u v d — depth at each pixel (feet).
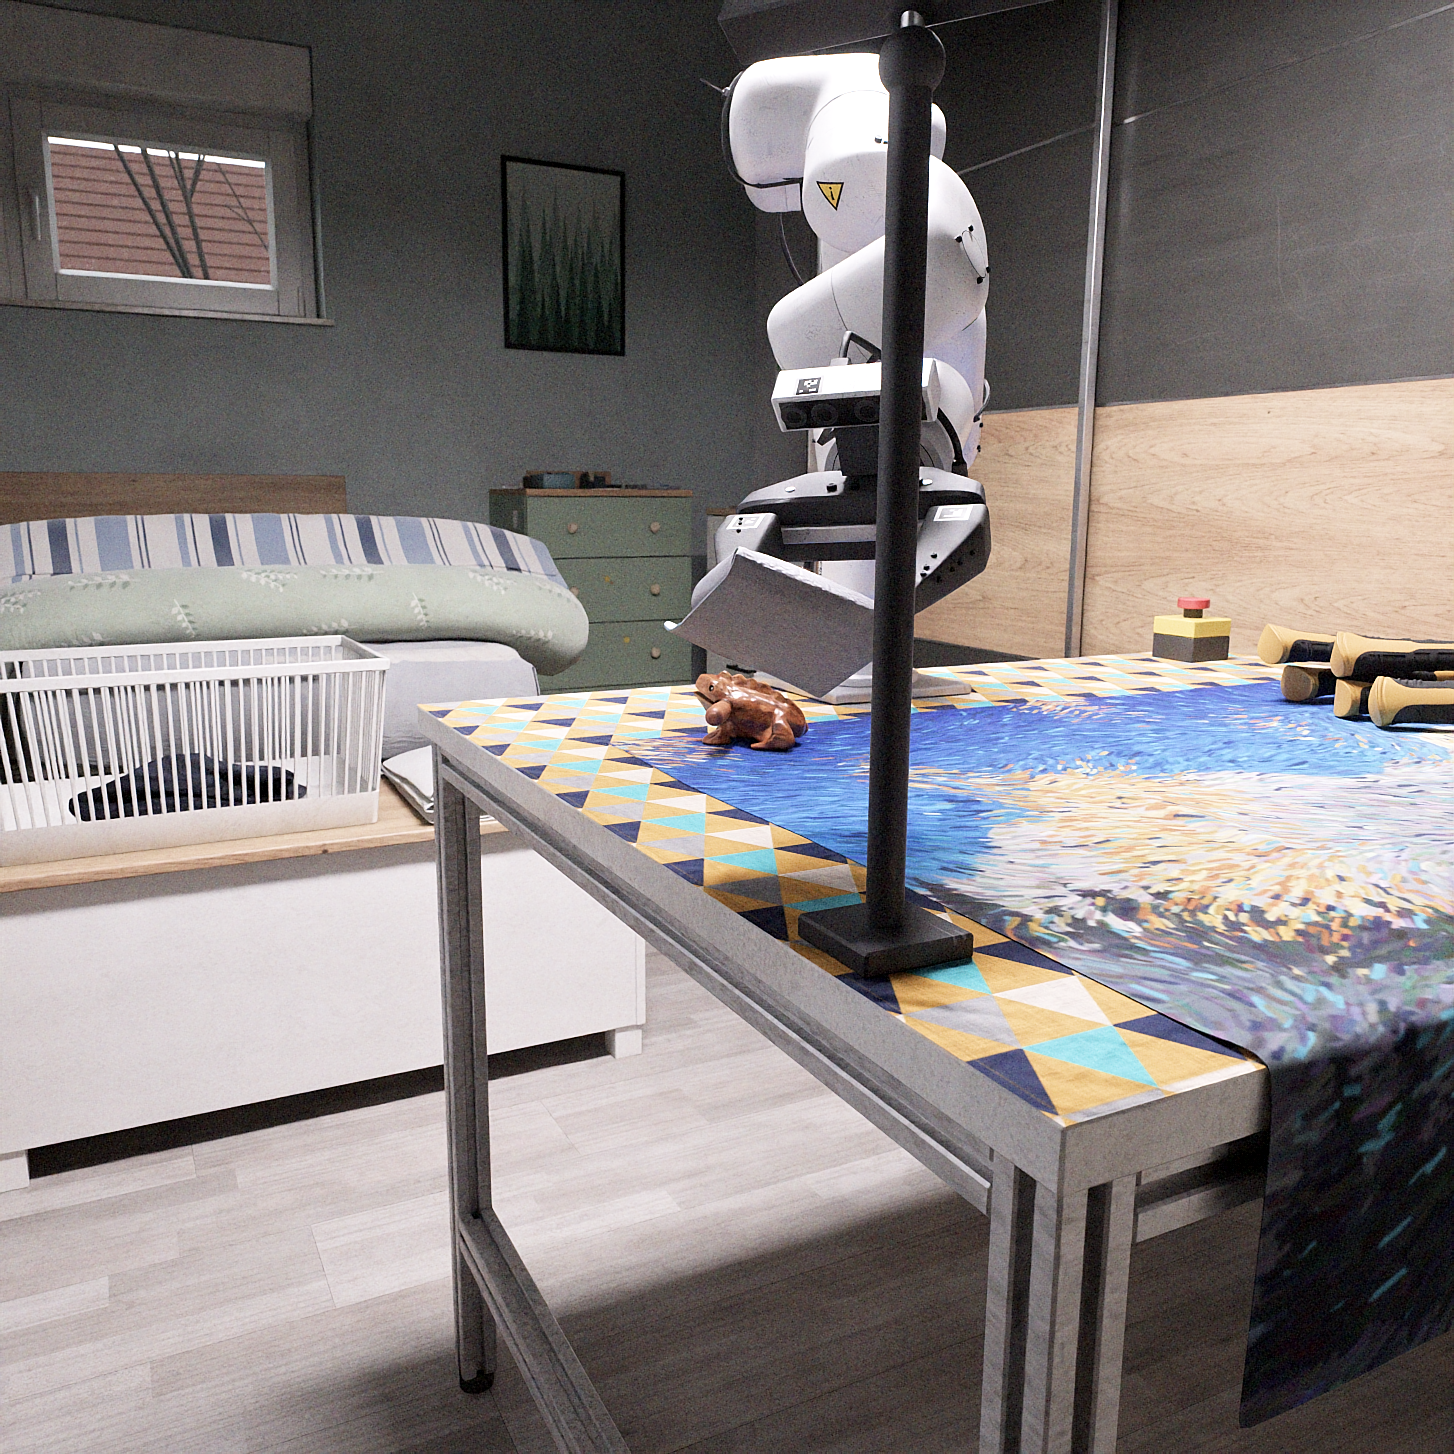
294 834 6.042
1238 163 6.692
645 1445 4.152
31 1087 5.584
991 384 8.453
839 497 2.254
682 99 14.569
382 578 7.652
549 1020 6.724
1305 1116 1.520
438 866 4.075
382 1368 4.510
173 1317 4.781
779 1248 5.241
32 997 5.523
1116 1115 1.393
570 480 13.487
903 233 1.671
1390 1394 4.409
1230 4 6.657
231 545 8.372
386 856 6.155
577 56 13.927
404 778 6.836
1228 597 6.979
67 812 6.404
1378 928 1.978
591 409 14.699
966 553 2.071
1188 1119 1.450
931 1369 4.521
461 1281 4.281
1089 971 1.792
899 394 1.710
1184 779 3.013
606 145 14.248
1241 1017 1.633
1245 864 2.318
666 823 2.593
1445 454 5.803
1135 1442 4.178
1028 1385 1.501
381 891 6.174
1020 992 1.722
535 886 6.553
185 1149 6.001
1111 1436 1.536
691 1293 4.943
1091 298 7.552
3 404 11.979
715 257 15.094
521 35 13.611
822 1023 1.815
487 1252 4.026
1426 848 2.432
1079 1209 1.439
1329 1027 1.593
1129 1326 4.762
